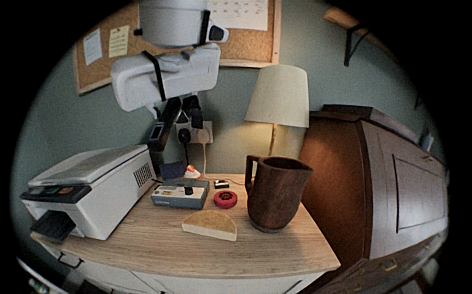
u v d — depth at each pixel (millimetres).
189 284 303
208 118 472
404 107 345
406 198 226
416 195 229
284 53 323
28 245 324
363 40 222
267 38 288
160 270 229
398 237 220
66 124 405
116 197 302
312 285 404
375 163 226
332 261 246
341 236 308
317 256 260
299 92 260
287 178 219
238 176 580
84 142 481
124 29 221
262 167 240
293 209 259
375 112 228
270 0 193
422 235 224
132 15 192
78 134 451
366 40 217
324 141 377
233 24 261
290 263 250
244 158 577
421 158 239
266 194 252
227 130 502
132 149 371
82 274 391
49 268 438
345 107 316
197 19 89
